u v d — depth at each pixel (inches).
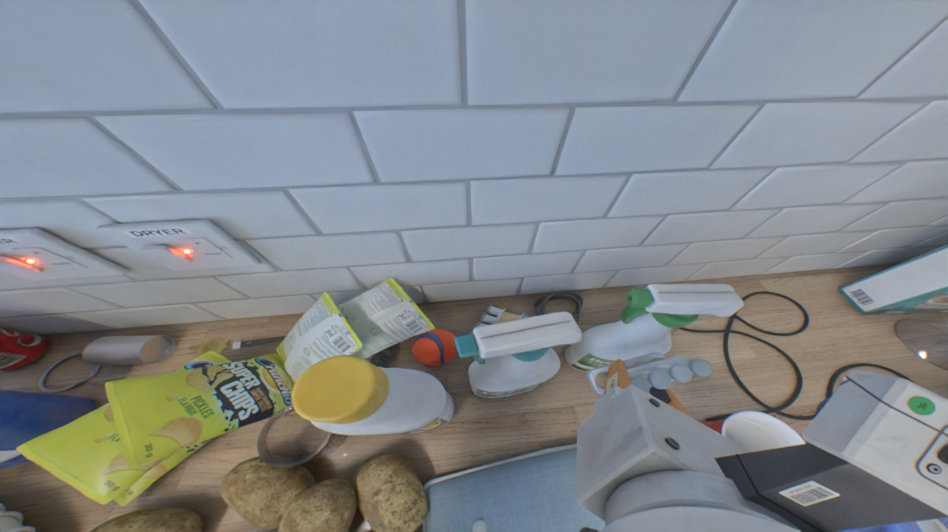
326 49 6.84
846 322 20.60
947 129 11.43
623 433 5.83
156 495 13.42
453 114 8.58
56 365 16.99
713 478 4.64
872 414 3.64
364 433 9.82
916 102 10.17
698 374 9.91
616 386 8.30
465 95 8.21
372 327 16.18
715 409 16.58
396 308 16.37
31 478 13.68
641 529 3.84
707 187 12.87
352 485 12.67
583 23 6.97
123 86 7.02
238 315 18.75
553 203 12.64
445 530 12.09
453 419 15.84
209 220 11.01
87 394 16.09
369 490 12.09
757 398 16.84
